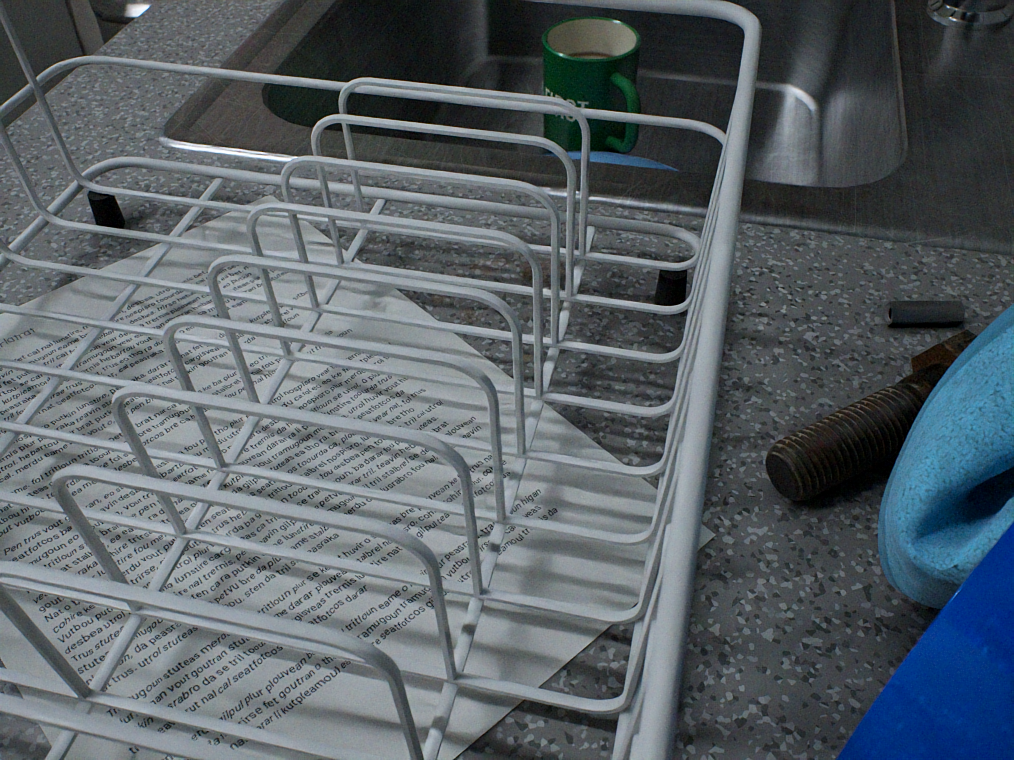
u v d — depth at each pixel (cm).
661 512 30.0
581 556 33.9
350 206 49.6
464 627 29.7
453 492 36.0
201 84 59.1
